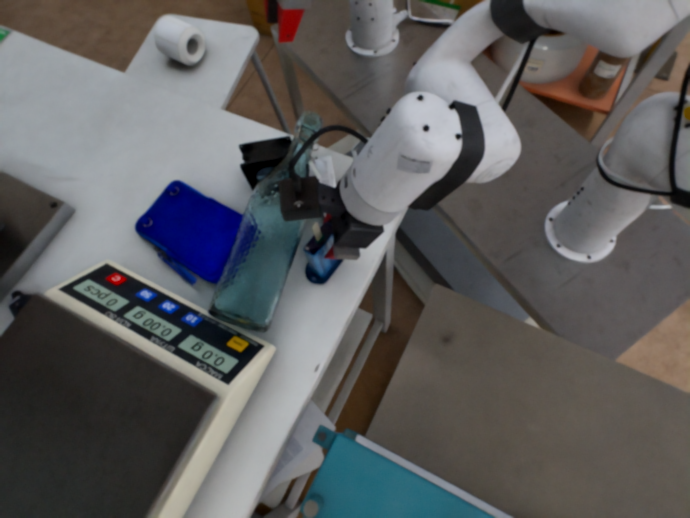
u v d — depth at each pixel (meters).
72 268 0.672
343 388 1.248
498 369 0.591
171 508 0.470
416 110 0.363
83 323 0.522
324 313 0.611
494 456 0.551
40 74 0.839
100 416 0.478
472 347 0.605
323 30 1.038
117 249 0.678
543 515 0.522
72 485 0.454
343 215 0.488
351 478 0.488
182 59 1.107
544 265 0.771
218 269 0.615
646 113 0.520
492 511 0.528
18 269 0.661
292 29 0.468
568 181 0.830
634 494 0.523
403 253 1.392
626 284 0.745
